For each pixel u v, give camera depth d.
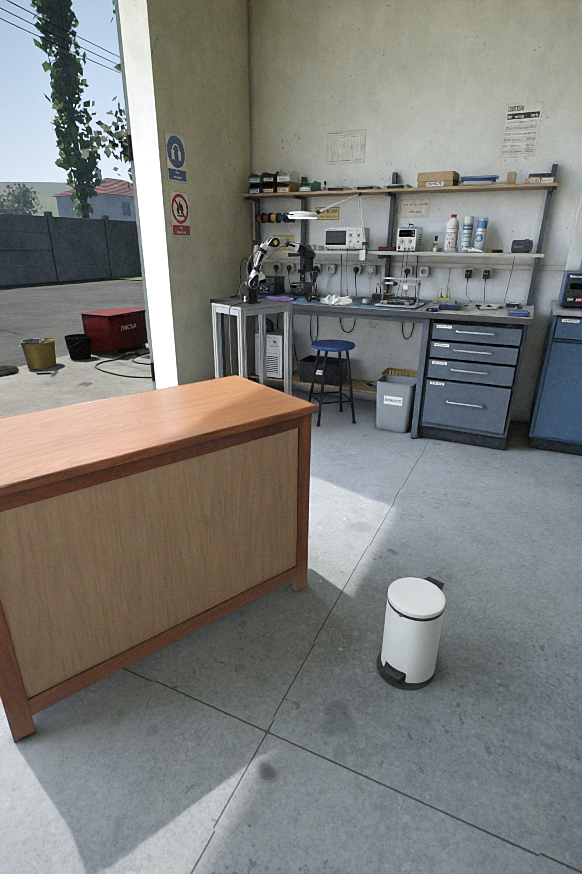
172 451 1.351
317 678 1.515
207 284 3.679
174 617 1.545
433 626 1.416
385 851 1.086
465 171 3.329
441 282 3.632
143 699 1.441
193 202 3.373
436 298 3.685
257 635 1.679
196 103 3.231
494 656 1.601
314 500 2.561
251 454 1.544
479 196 3.343
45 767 1.253
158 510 1.387
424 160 3.411
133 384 4.608
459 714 1.403
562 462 3.031
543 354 3.266
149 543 1.401
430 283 3.667
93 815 1.150
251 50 3.651
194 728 1.357
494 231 3.376
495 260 3.433
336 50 3.414
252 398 1.696
